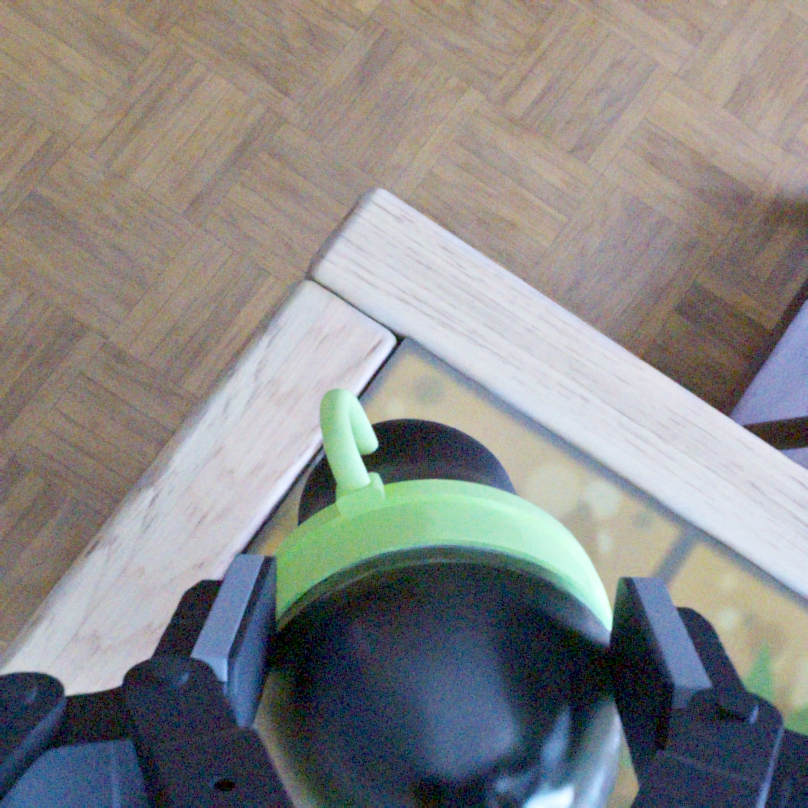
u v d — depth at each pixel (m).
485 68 1.174
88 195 1.093
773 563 0.466
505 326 0.458
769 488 0.468
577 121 1.183
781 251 1.203
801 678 0.462
